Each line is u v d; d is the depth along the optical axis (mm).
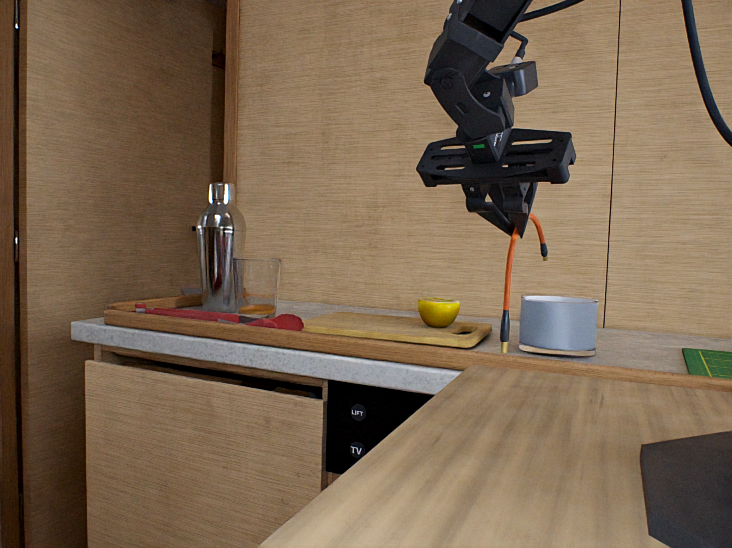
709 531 213
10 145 1667
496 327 957
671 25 922
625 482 279
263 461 760
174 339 796
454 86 486
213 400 790
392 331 804
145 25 2030
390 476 279
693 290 928
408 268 1133
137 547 866
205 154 2346
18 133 1738
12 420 1718
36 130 1692
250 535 775
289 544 215
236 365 755
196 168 2304
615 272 976
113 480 881
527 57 1019
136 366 895
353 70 1162
